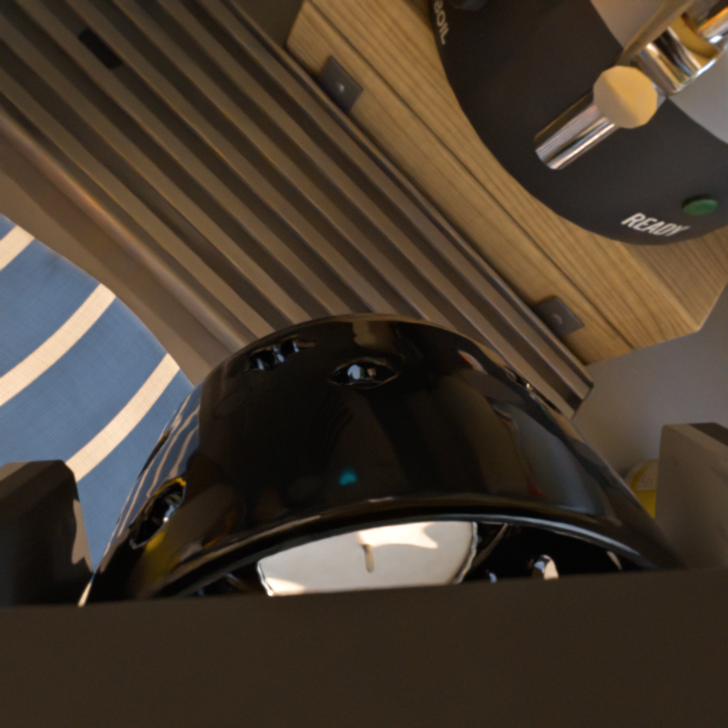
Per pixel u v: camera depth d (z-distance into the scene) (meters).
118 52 0.345
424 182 0.400
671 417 0.470
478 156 0.361
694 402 0.481
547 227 0.367
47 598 0.089
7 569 0.080
